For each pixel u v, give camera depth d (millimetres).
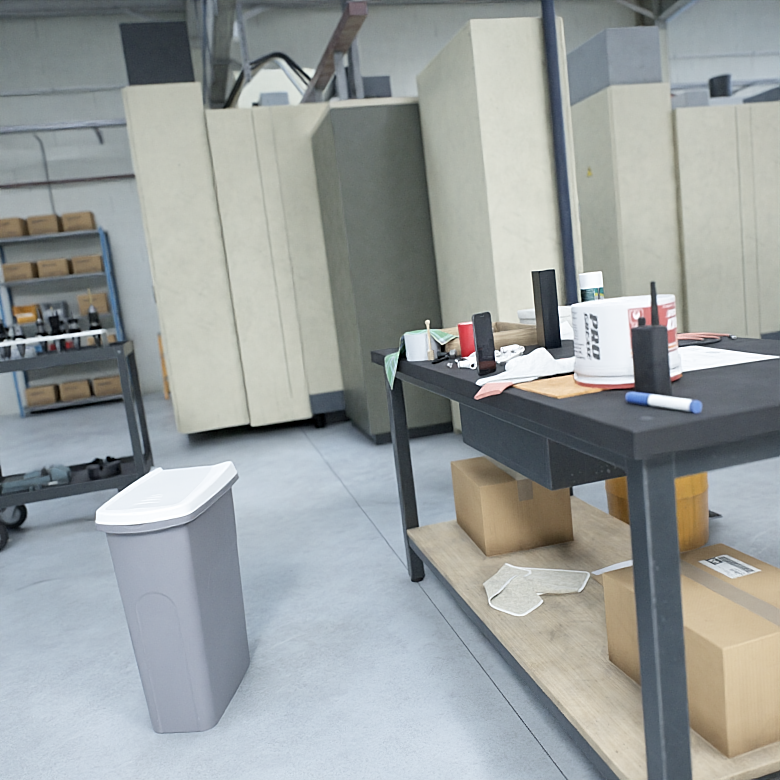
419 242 4643
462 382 1623
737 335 5829
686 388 1217
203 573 1822
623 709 1394
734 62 10495
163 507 1721
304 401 5489
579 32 9871
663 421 1008
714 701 1237
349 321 4839
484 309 3973
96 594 2809
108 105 8556
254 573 2833
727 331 5802
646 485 1024
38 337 3515
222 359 5355
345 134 4452
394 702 1860
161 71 5057
